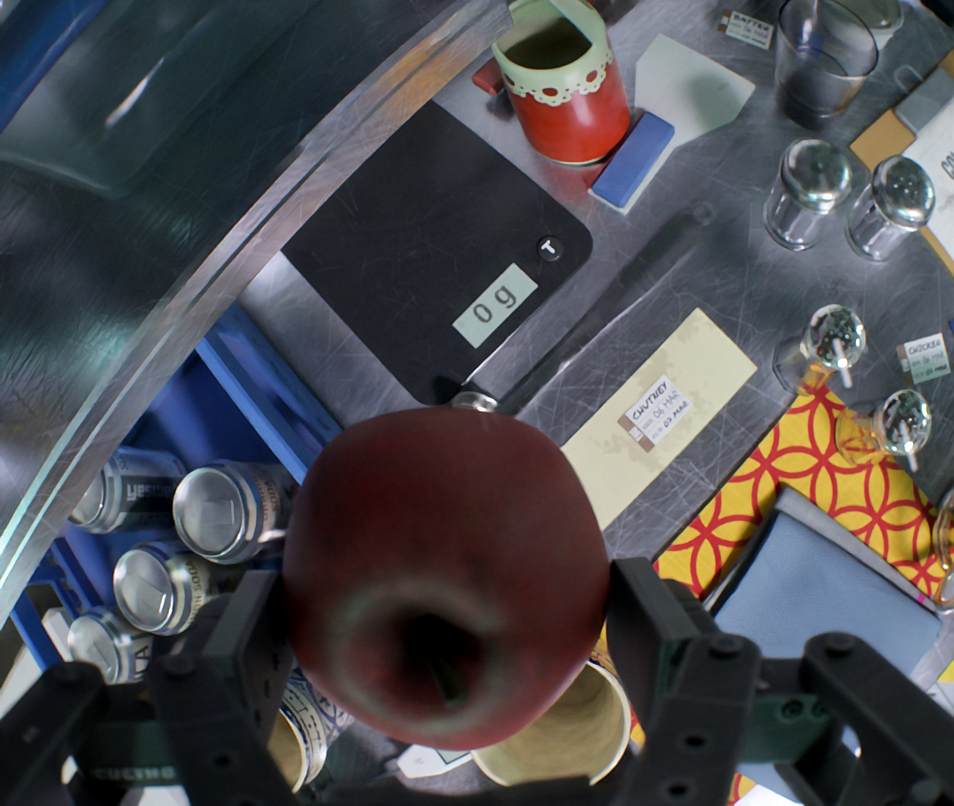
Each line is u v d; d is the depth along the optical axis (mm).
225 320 489
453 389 493
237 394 407
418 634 125
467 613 113
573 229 487
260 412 404
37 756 64
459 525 112
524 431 132
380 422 132
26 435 189
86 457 201
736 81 484
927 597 409
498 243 498
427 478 116
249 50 185
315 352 541
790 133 474
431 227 511
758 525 449
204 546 408
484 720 117
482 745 122
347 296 520
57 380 188
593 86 415
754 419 461
